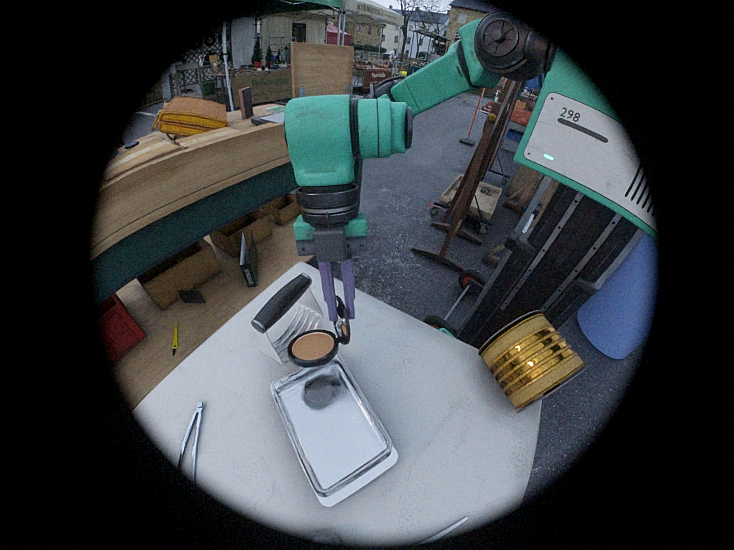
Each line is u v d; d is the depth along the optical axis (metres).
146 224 0.530
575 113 0.240
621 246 0.392
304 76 0.738
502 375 0.372
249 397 0.371
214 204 0.712
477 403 0.402
